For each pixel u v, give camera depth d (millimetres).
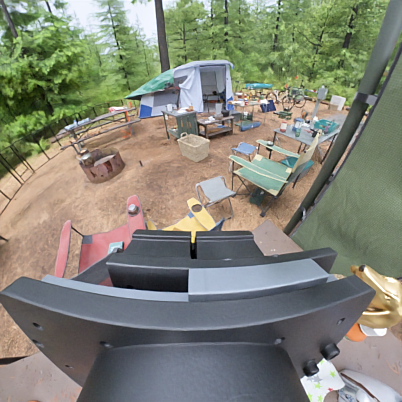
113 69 7746
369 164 219
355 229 277
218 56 11139
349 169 260
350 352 169
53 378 157
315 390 141
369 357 152
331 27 6373
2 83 3039
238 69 12537
